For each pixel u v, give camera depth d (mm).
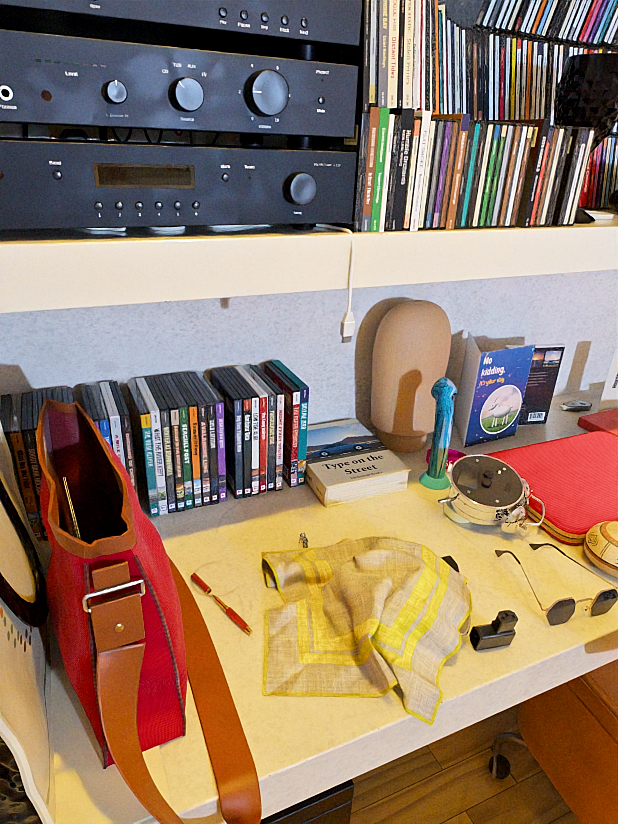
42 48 476
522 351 1125
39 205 521
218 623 720
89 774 541
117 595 484
